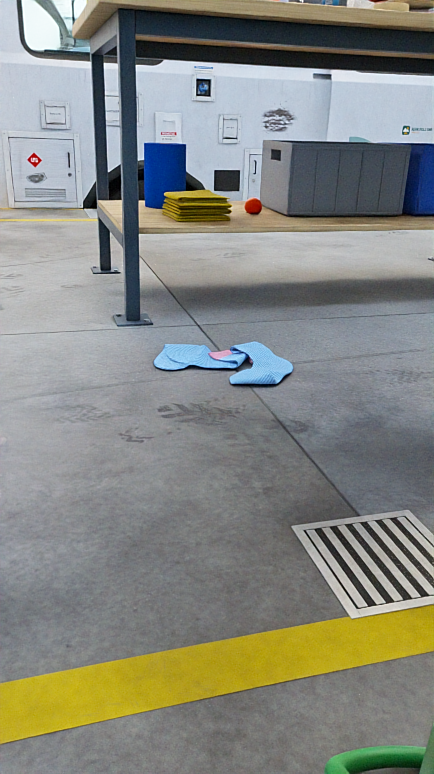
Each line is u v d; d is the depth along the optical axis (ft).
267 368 4.918
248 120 13.840
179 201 6.243
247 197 14.442
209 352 5.083
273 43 5.444
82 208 13.564
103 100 7.212
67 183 13.276
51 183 13.194
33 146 12.856
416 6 6.668
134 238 5.713
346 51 7.472
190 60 7.311
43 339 5.463
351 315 6.474
